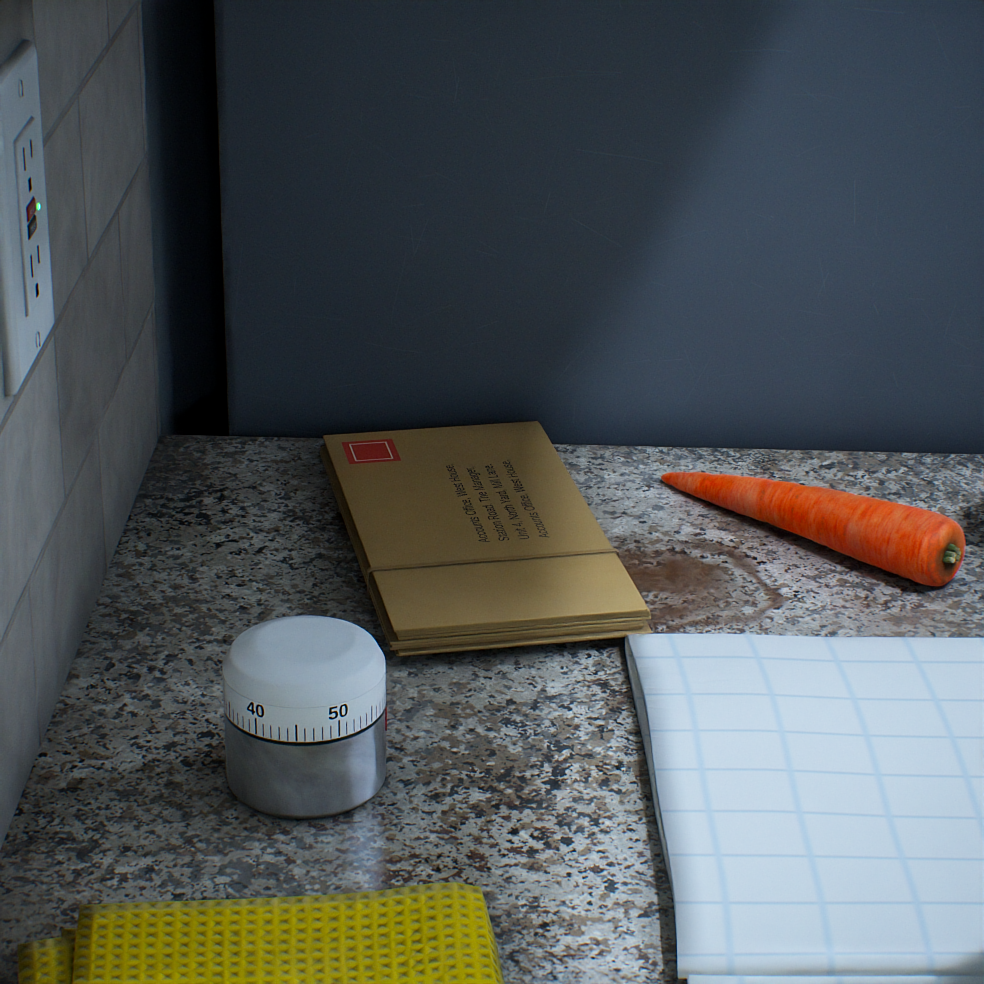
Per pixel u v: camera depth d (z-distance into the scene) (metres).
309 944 0.844
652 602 1.100
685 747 0.964
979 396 1.257
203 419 1.476
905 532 1.106
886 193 1.213
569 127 1.204
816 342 1.247
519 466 1.198
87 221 1.052
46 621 0.986
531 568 1.092
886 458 1.248
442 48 1.190
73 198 1.020
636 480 1.220
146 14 1.236
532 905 0.885
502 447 1.220
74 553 1.041
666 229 1.225
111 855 0.911
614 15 1.180
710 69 1.190
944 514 1.189
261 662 0.921
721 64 1.189
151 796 0.949
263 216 1.228
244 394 1.269
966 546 1.157
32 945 0.846
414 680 1.034
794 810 0.924
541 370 1.258
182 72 1.360
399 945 0.844
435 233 1.229
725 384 1.258
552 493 1.168
